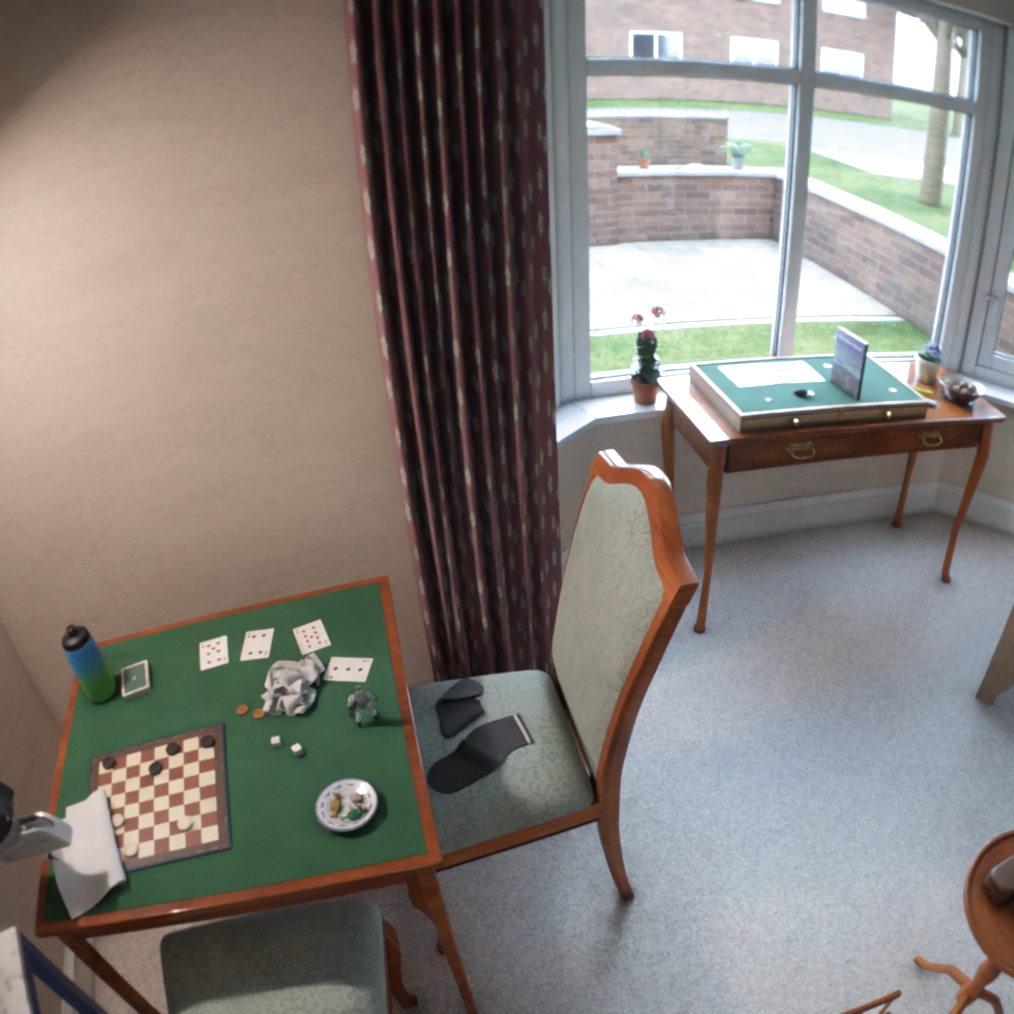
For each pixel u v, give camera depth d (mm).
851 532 3075
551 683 1870
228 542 1801
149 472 1610
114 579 1759
